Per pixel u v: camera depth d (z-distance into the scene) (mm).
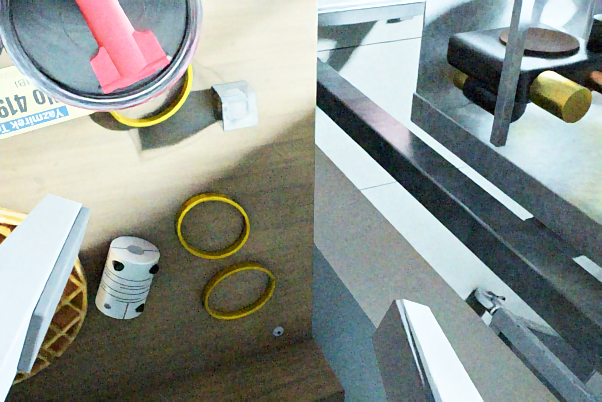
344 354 697
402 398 121
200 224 563
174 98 496
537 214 589
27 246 104
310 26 512
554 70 604
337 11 1164
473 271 2169
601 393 2996
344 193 979
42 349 549
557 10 770
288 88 532
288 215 598
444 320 743
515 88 603
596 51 635
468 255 2117
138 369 617
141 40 291
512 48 581
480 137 712
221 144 533
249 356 666
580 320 492
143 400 617
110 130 488
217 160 539
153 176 522
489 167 641
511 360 692
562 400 2456
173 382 636
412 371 121
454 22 719
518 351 2161
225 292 613
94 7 275
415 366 120
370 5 1167
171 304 594
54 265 104
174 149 518
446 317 748
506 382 666
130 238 538
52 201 118
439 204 647
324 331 727
